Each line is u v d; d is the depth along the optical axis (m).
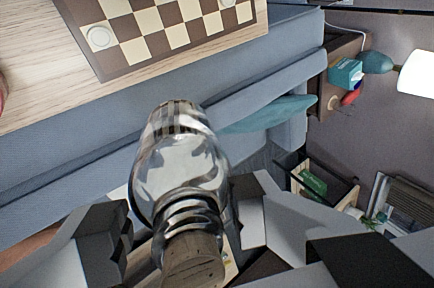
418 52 1.107
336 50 1.202
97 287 0.061
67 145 0.438
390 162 1.684
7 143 0.383
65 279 0.055
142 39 0.324
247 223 0.068
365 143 1.795
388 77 1.433
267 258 2.691
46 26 0.268
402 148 1.560
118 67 0.319
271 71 0.685
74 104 0.315
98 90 0.326
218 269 0.053
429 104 1.310
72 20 0.271
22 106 0.282
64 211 0.434
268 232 0.069
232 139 1.220
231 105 0.599
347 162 2.047
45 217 0.419
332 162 2.213
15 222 0.396
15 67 0.265
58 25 0.274
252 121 0.851
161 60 0.352
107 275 0.061
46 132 0.410
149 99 0.502
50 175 0.431
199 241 0.054
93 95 0.324
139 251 1.530
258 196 0.067
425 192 1.496
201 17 0.364
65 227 0.061
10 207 0.391
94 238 0.059
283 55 0.707
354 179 2.067
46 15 0.265
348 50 1.275
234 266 1.710
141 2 0.306
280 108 0.835
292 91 1.115
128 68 0.327
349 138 1.908
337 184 2.294
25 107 0.284
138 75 0.351
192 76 0.544
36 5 0.257
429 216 1.500
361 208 2.156
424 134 1.403
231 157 1.274
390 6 1.260
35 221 0.411
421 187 1.569
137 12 0.308
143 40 0.326
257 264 2.646
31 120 0.293
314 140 2.293
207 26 0.376
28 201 0.401
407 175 1.616
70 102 0.311
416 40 1.229
